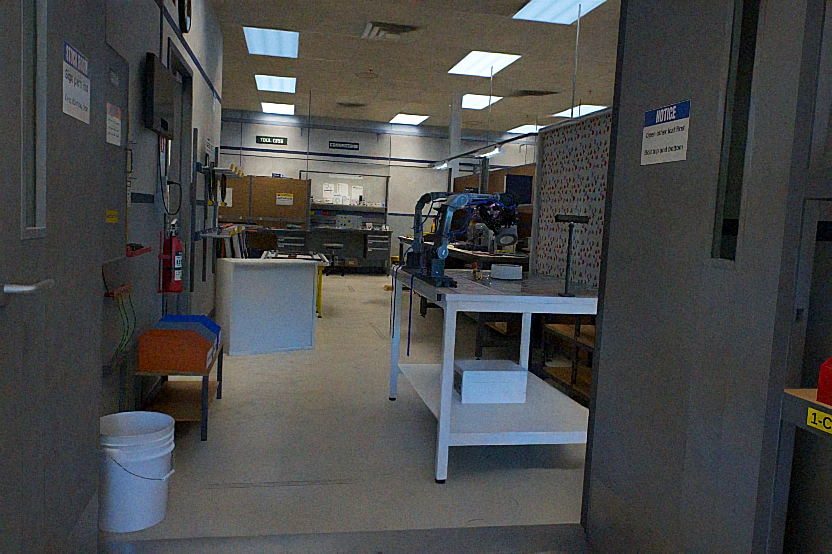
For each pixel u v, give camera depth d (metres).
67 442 1.762
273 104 11.667
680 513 1.913
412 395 4.435
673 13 2.041
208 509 2.613
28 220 1.510
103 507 2.383
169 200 4.989
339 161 13.014
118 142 2.516
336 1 5.803
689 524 1.869
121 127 2.553
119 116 2.516
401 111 11.733
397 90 9.782
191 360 3.349
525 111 11.028
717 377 1.772
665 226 2.042
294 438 3.477
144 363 3.315
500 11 5.835
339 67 8.440
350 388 4.528
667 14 2.073
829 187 1.109
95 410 2.057
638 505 2.136
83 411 1.915
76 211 1.774
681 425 1.923
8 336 1.322
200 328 3.795
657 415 2.047
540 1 5.490
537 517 2.699
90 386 1.985
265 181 10.161
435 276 3.288
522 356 4.436
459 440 2.985
